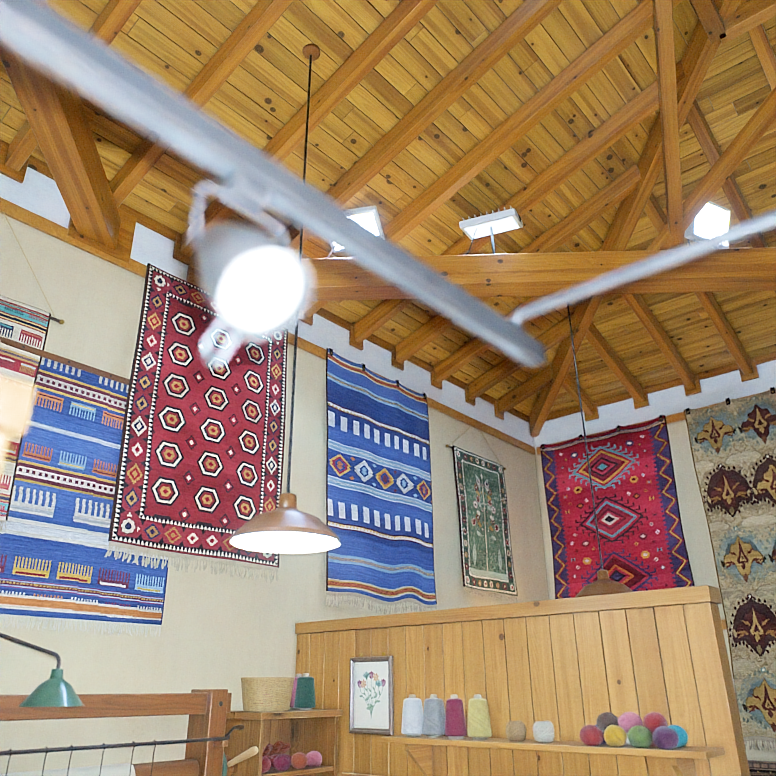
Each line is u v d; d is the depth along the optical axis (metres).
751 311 5.215
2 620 2.767
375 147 3.817
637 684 2.616
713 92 3.979
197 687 3.333
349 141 3.781
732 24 3.460
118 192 3.550
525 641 2.967
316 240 4.301
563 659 2.834
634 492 5.857
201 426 3.696
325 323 4.813
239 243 0.611
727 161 3.673
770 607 4.952
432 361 5.641
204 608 3.481
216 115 3.476
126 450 3.326
